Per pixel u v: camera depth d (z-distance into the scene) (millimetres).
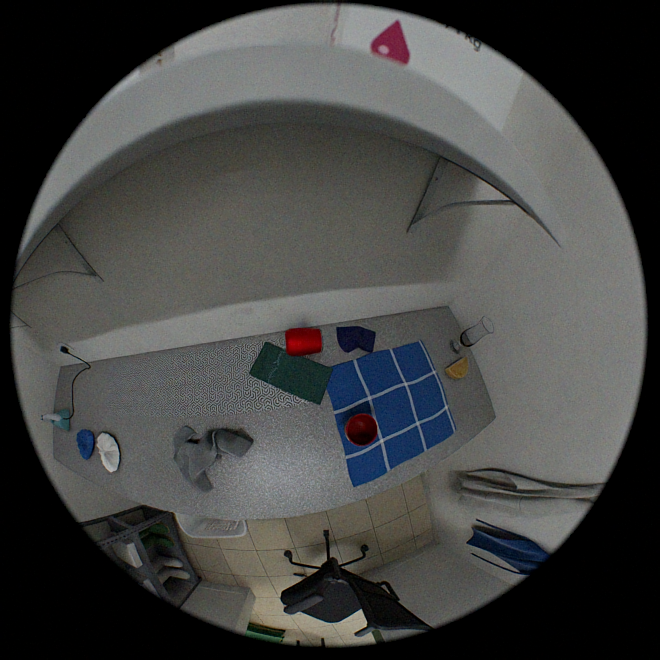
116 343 381
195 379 490
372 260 425
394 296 605
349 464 429
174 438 356
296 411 497
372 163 212
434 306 773
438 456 446
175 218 198
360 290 528
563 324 256
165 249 235
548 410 286
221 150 144
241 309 466
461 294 720
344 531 805
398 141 177
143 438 338
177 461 337
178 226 213
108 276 199
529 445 328
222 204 216
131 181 106
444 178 236
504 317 505
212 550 509
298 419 485
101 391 348
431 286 601
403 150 191
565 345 249
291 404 504
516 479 303
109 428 294
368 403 531
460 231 371
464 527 490
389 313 717
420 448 461
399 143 180
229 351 559
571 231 163
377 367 596
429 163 210
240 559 525
